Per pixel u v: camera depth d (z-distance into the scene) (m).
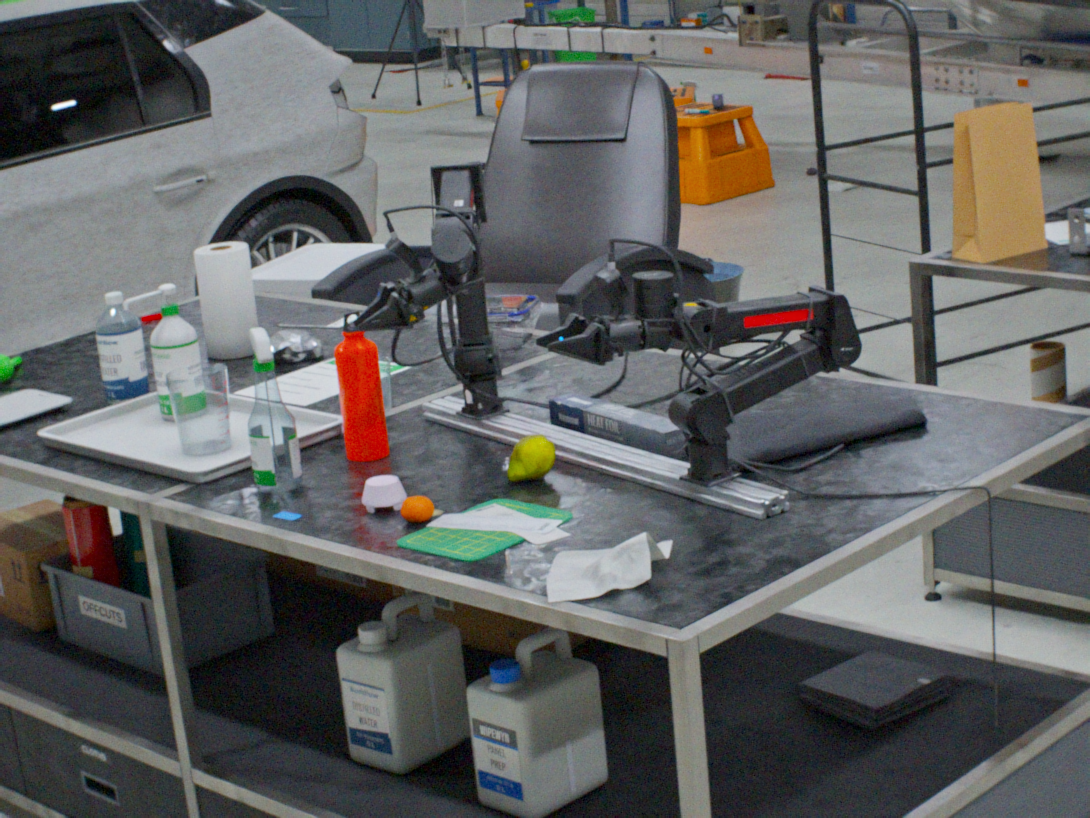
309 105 7.492
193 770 3.879
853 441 3.720
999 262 4.878
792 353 3.497
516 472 3.655
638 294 3.375
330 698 4.139
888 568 5.417
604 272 3.357
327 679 4.231
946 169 10.352
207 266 4.607
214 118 7.205
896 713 3.816
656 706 3.975
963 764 3.618
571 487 3.623
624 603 3.101
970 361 7.136
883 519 3.333
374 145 12.572
